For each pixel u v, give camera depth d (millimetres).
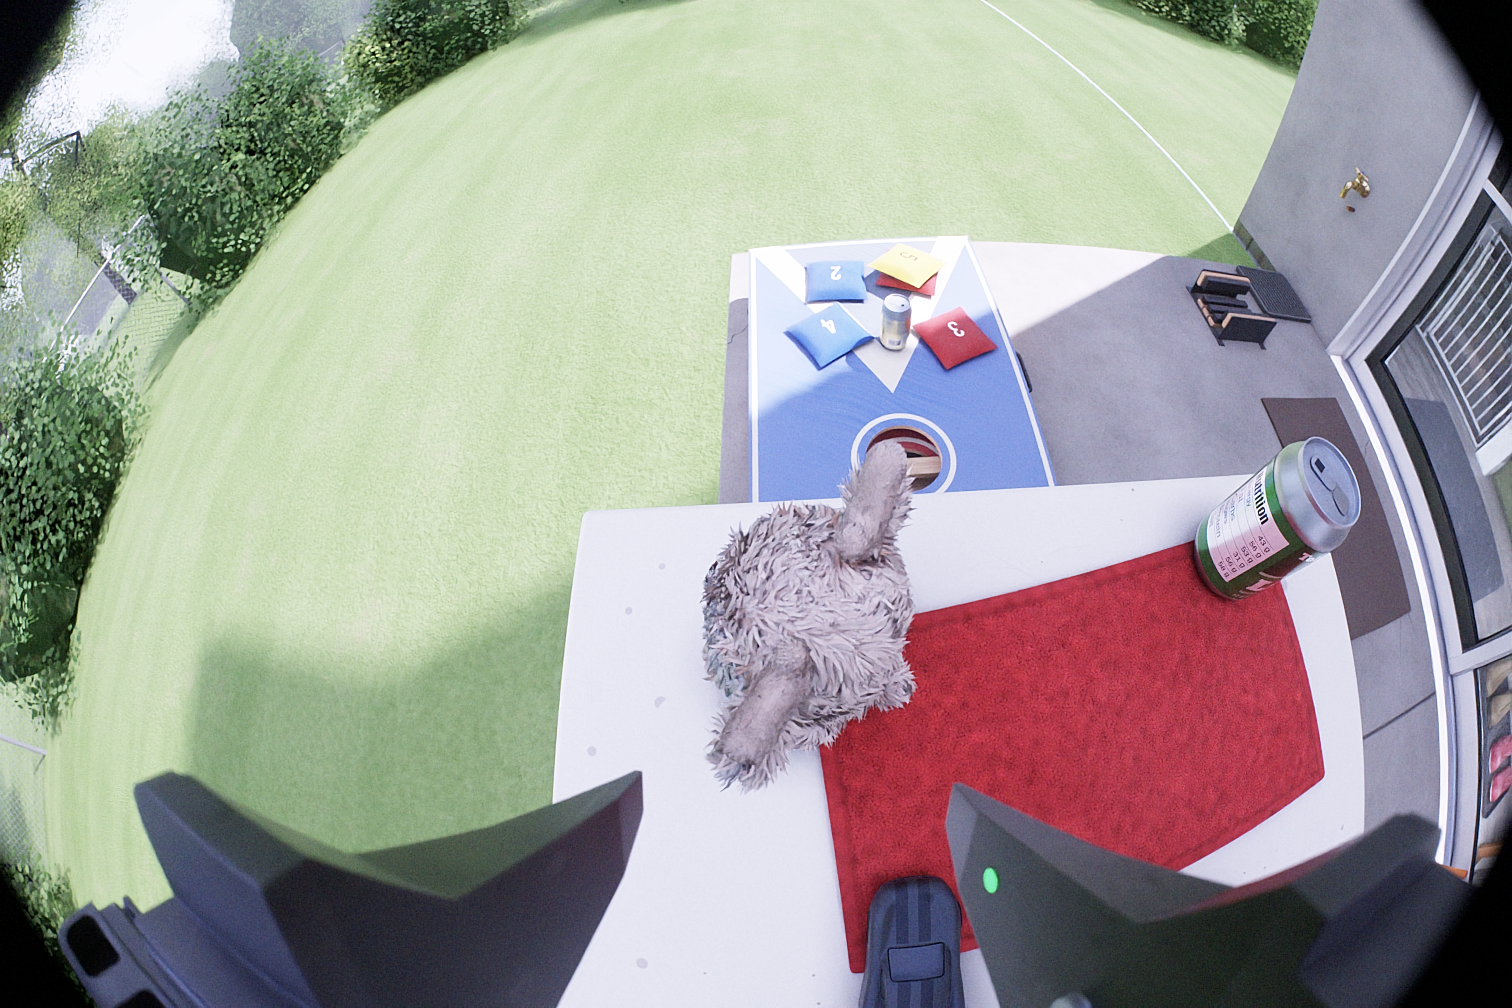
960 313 1114
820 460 1031
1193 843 199
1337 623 228
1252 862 179
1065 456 1110
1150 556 286
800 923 232
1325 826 166
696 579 336
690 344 1526
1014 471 955
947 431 1017
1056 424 1150
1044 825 64
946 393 1057
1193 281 1295
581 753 295
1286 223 1145
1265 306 1186
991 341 1082
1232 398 1091
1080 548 303
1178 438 1074
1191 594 269
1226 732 223
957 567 313
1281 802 188
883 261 1177
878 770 264
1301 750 198
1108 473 1071
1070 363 1221
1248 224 1371
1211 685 240
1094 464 1088
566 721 306
